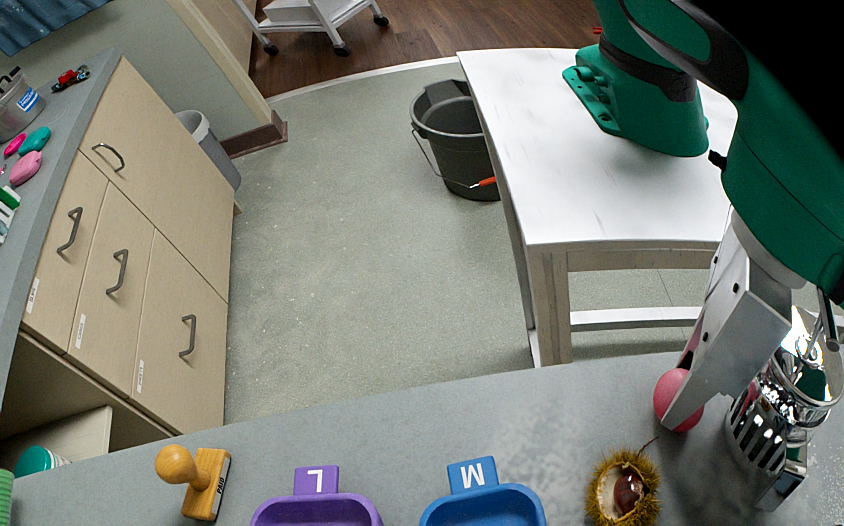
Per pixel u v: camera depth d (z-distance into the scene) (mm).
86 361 1068
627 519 386
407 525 483
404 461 498
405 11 2030
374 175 1746
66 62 1425
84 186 1068
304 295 1707
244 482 548
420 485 488
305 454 532
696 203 449
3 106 1010
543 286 571
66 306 1018
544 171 524
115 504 598
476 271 1524
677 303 1284
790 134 112
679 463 410
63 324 1009
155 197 1339
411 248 1618
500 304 1474
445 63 1809
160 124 1376
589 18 1644
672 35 135
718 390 289
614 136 502
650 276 1328
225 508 548
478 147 1335
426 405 503
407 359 1533
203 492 541
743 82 117
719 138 446
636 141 488
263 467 545
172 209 1417
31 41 1222
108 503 602
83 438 1195
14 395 1121
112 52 1116
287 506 501
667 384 376
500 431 473
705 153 452
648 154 482
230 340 1761
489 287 1498
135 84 1252
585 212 496
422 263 1591
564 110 535
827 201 125
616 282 1364
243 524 538
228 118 1835
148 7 1250
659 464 416
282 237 1804
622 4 150
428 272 1577
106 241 1143
